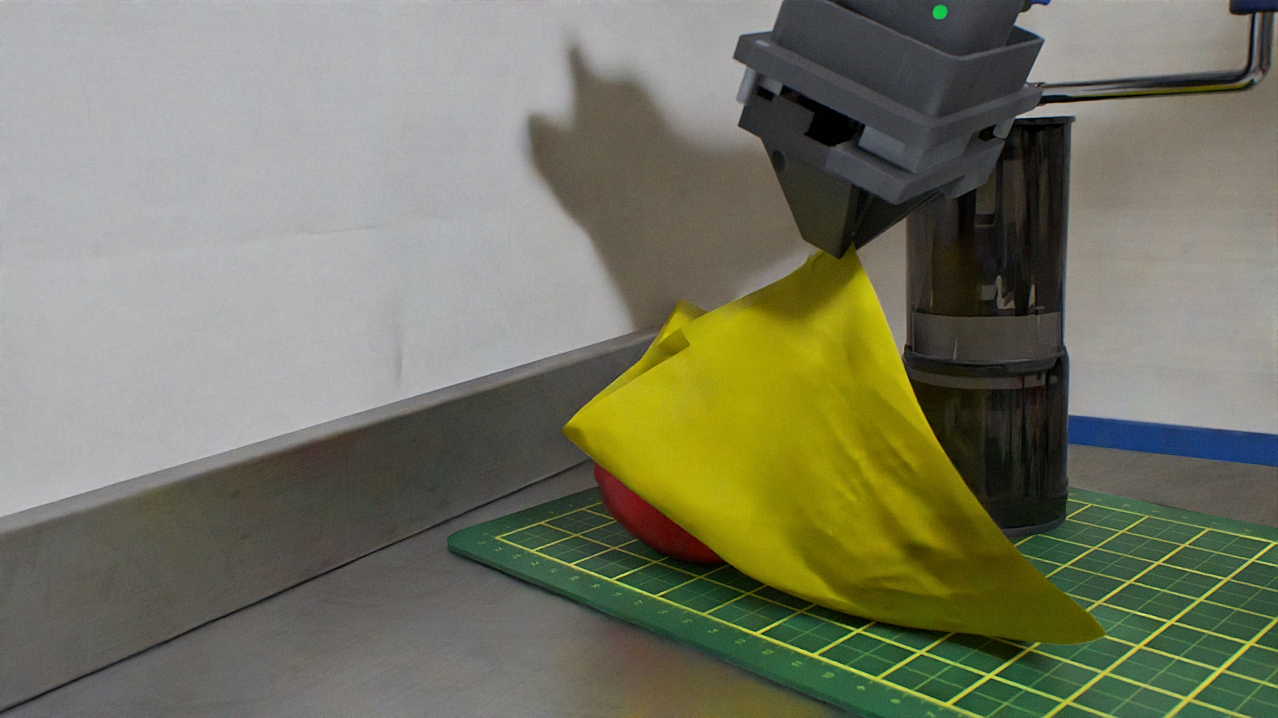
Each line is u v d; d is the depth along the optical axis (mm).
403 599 457
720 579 454
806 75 347
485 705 369
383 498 511
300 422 497
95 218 415
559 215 635
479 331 588
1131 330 1015
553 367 606
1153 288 998
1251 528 484
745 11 786
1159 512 508
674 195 730
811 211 402
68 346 410
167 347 442
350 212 512
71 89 404
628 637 413
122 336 426
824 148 372
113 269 422
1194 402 997
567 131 635
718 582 451
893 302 1046
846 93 341
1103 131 998
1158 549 465
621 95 674
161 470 438
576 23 635
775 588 443
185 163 443
